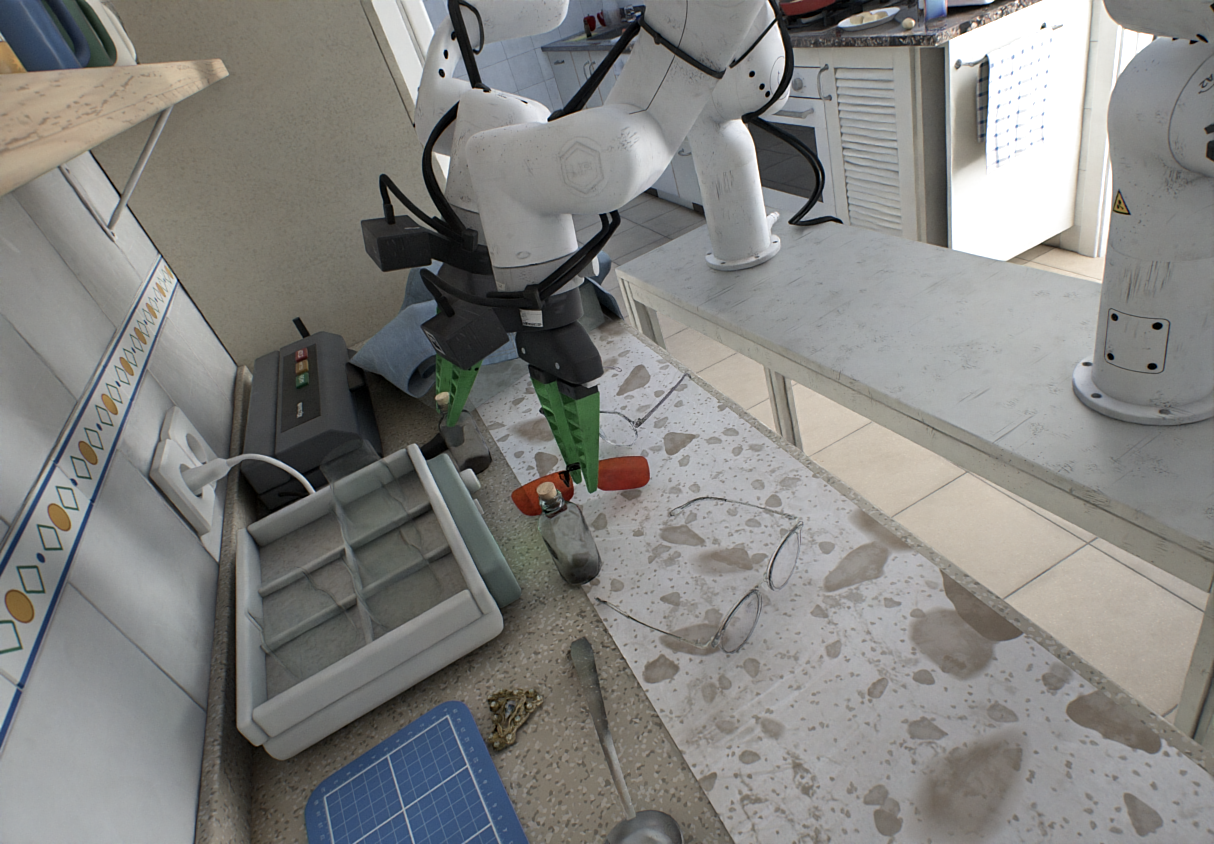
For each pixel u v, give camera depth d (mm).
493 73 4622
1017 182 2284
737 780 445
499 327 568
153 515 640
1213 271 560
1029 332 796
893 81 2181
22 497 473
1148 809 374
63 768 392
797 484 646
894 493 1830
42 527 476
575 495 722
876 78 2226
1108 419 656
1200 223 543
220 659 603
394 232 635
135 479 641
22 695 390
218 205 1073
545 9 725
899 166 2306
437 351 605
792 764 444
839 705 466
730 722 477
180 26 967
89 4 715
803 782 433
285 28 1016
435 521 685
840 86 2399
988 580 1548
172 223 1059
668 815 420
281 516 727
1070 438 650
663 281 1182
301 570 667
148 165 1017
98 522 548
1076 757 403
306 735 537
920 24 2070
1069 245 2537
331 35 1042
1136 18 474
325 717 539
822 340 900
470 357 562
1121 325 621
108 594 514
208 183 1056
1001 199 2287
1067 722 419
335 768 536
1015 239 2394
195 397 908
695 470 702
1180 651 1315
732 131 1054
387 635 542
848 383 828
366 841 478
